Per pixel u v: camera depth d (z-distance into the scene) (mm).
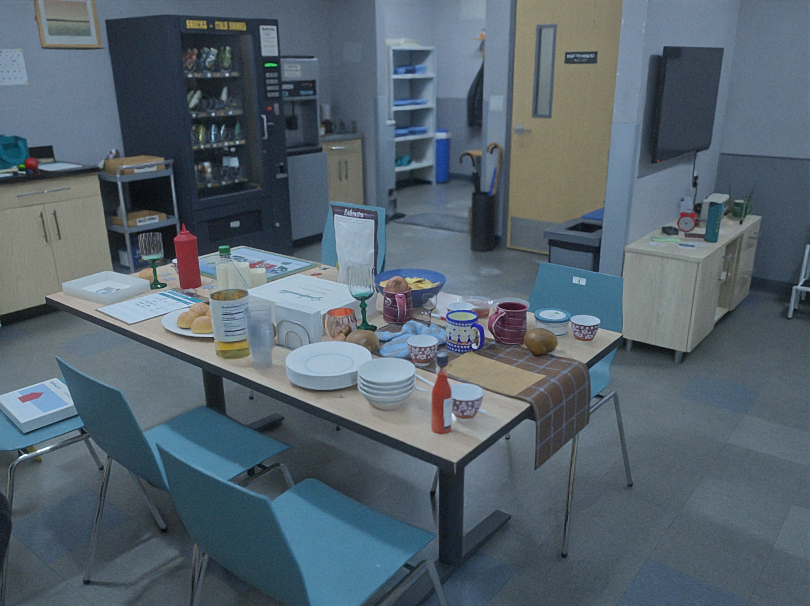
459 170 9257
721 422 3061
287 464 2777
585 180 5329
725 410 3165
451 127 9153
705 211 4051
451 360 1909
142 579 2165
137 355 3835
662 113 3457
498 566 2204
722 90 4445
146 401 3310
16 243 4166
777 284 4674
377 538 1645
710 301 3688
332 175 6290
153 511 2342
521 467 2739
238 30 4792
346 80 6564
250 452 2011
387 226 6784
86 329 4221
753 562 2209
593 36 4995
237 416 3159
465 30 8639
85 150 4959
